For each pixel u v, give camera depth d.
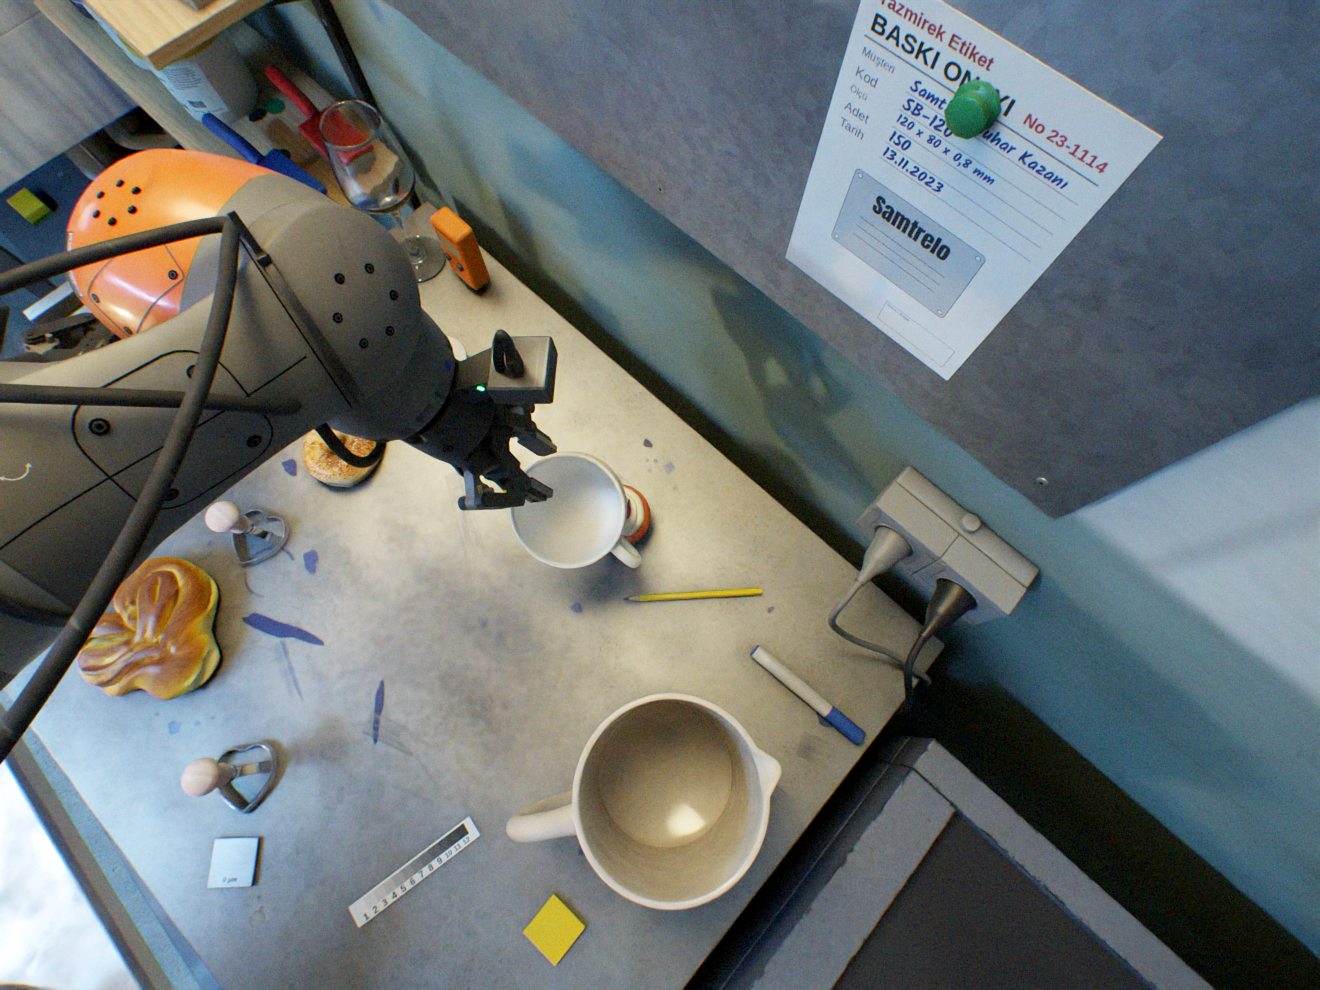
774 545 0.791
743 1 0.365
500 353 0.430
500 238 0.948
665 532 0.794
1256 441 0.351
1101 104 0.276
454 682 0.732
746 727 0.724
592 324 0.932
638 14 0.427
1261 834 0.630
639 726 0.715
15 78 1.220
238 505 0.792
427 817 0.687
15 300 1.903
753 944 0.700
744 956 0.696
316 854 0.674
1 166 1.290
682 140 0.486
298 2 0.856
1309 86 0.227
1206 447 0.375
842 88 0.359
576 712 0.725
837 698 0.736
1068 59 0.274
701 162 0.489
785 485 0.852
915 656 0.586
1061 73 0.279
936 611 0.590
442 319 0.882
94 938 0.671
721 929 0.660
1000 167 0.327
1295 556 0.384
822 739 0.721
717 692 0.735
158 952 1.393
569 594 0.767
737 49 0.391
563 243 0.806
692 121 0.464
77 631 0.213
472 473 0.536
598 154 0.580
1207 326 0.311
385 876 0.669
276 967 0.641
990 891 0.680
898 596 0.847
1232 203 0.268
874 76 0.341
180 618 0.704
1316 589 0.389
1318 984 0.777
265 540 0.779
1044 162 0.310
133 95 0.971
